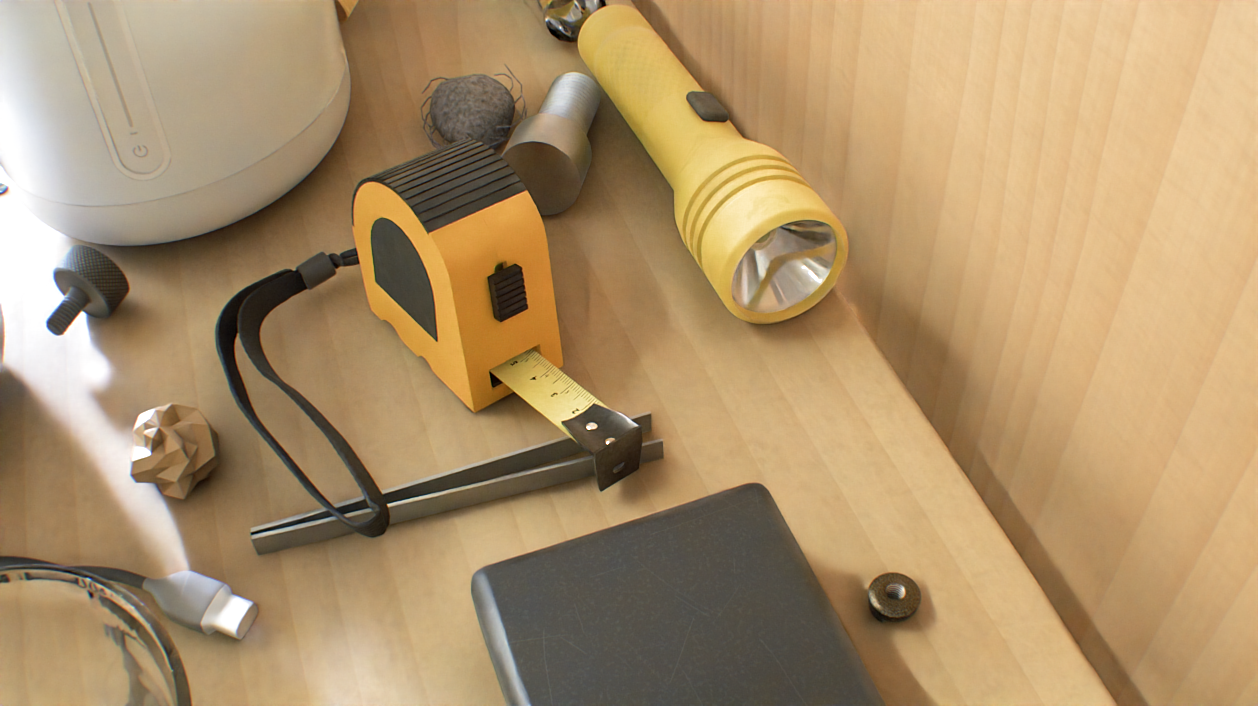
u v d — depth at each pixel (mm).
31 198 408
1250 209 254
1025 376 373
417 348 380
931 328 428
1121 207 301
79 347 397
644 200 437
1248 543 283
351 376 383
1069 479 362
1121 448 330
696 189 384
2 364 392
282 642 316
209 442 347
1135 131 287
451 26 527
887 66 404
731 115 566
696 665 272
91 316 407
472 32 522
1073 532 367
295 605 324
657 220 429
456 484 348
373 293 390
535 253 357
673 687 269
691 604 284
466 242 342
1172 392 300
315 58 416
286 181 425
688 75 443
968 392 413
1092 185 311
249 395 379
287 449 363
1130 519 334
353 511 341
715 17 549
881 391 370
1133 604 343
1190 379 292
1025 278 357
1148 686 344
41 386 384
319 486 352
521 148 415
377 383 380
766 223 360
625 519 341
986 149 358
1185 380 294
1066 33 303
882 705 264
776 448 356
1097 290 322
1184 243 280
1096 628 367
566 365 383
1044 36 313
